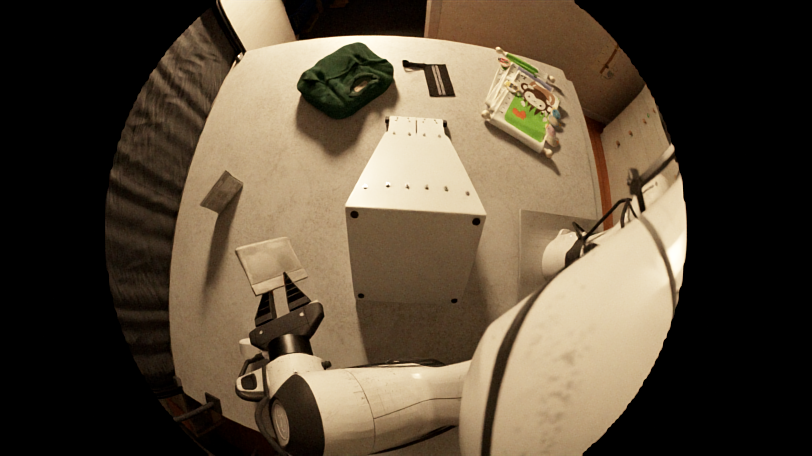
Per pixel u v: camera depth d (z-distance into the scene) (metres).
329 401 0.173
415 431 0.200
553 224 0.603
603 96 1.257
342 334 0.573
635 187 0.053
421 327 0.574
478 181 0.636
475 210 0.440
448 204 0.447
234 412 0.523
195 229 0.623
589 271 0.050
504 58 0.695
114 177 0.295
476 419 0.051
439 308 0.582
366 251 0.496
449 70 0.706
